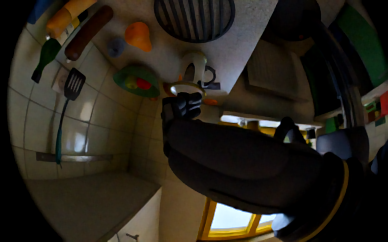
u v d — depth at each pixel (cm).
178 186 59.3
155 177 60.8
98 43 26.9
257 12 15.9
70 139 20.3
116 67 43.9
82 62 23.8
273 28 63.7
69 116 20.7
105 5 13.3
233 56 31.0
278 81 74.4
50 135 11.1
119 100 52.1
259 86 72.0
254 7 15.0
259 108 77.4
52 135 12.0
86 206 10.2
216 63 35.7
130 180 42.5
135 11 18.0
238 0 14.6
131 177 46.4
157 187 45.4
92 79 31.0
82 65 24.1
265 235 40.0
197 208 53.6
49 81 10.6
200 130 5.1
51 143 10.9
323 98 78.5
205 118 74.0
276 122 62.8
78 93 21.9
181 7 16.8
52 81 11.9
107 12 14.6
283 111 76.6
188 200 55.8
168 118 6.9
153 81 40.0
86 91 28.7
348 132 11.3
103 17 14.3
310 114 75.5
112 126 47.5
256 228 48.1
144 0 15.5
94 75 31.7
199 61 30.5
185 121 5.8
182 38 25.4
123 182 37.3
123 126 57.7
